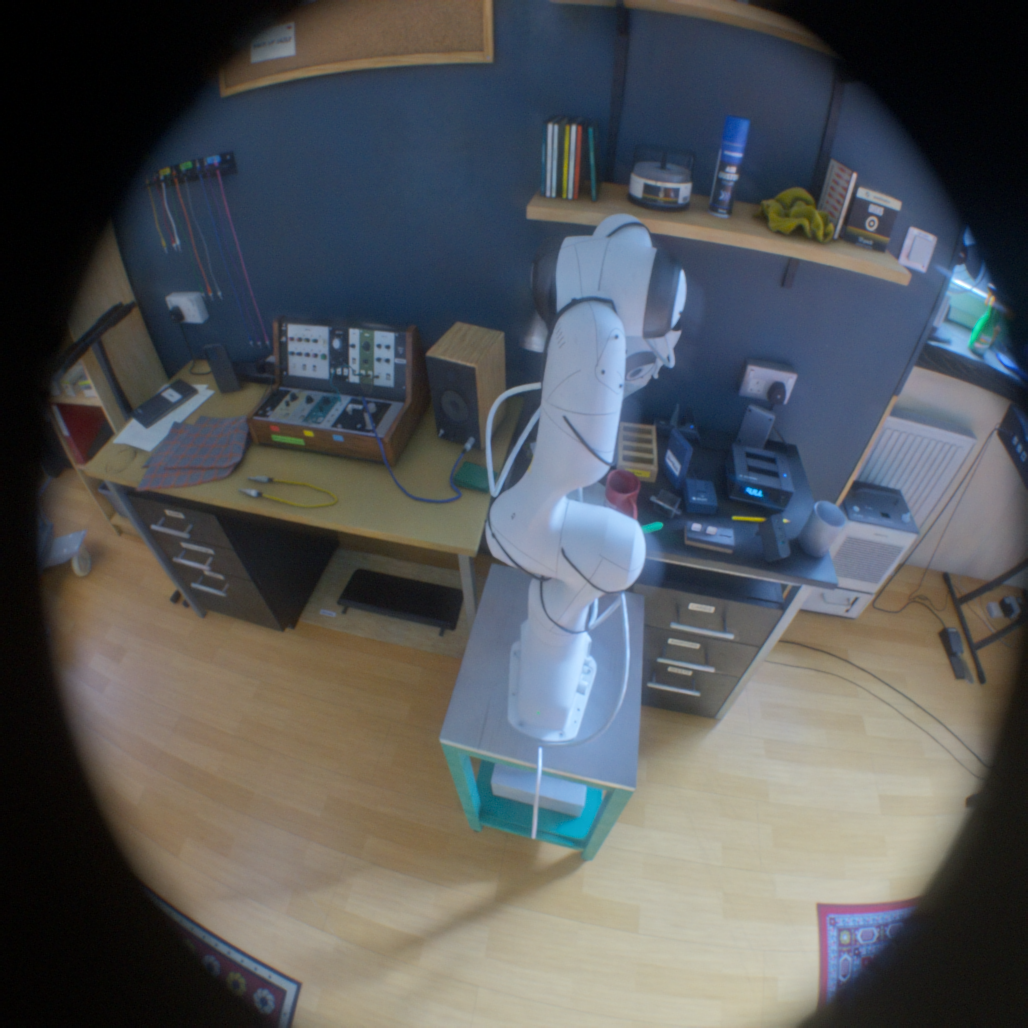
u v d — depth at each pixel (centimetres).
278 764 140.8
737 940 113.6
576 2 75.6
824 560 102.4
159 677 156.2
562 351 53.9
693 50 81.4
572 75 89.2
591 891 122.6
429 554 198.3
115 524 192.6
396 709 154.9
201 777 135.6
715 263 108.5
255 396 141.2
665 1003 104.7
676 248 108.4
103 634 165.1
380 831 130.6
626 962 111.3
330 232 121.6
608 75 87.9
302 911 115.2
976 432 151.3
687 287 113.8
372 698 157.0
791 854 127.3
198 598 165.4
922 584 193.1
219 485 114.8
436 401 118.7
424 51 89.3
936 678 163.0
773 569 100.5
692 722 154.5
